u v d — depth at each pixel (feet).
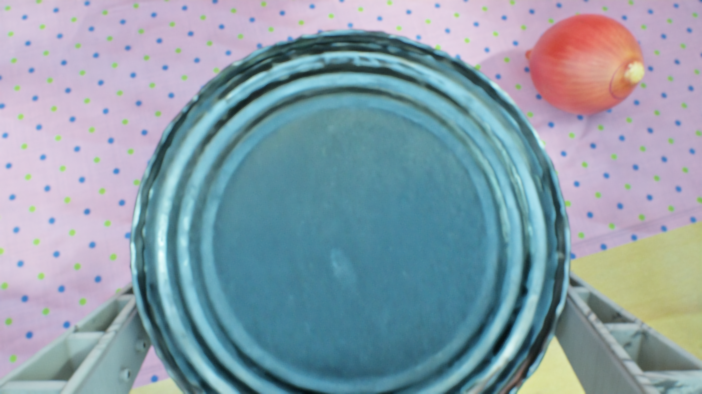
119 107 1.414
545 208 0.387
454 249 0.386
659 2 1.578
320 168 0.390
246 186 0.386
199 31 1.490
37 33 1.471
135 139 1.389
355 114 0.395
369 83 0.398
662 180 1.410
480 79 0.392
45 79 1.431
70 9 1.497
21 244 1.299
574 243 1.350
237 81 0.392
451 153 0.394
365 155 0.392
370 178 0.391
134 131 1.396
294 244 0.383
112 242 1.308
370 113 0.396
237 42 1.484
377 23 1.519
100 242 1.307
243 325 0.374
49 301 1.261
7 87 1.420
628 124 1.454
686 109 1.475
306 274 0.381
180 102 1.425
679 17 1.565
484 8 1.547
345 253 0.384
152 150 1.382
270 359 0.372
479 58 1.497
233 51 1.476
